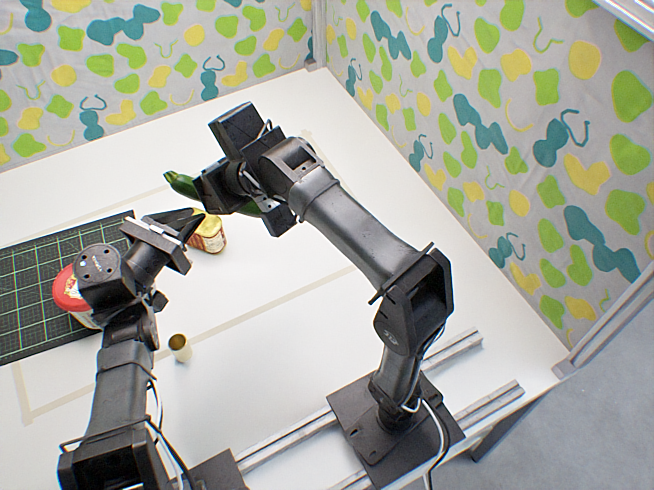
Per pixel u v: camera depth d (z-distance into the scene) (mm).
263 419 1015
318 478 955
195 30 1346
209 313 1142
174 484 755
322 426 978
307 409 1025
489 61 953
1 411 1025
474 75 1006
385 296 600
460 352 1077
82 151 1415
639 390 1854
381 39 1256
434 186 1313
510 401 1006
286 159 668
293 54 1551
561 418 1801
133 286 737
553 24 795
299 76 1585
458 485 1684
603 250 890
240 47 1447
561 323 1075
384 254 618
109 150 1417
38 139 1356
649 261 813
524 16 838
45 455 979
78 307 1025
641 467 1711
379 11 1214
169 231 781
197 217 854
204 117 1487
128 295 720
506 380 1056
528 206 1019
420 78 1175
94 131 1418
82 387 1052
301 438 969
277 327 1123
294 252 1230
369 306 1150
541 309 1118
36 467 967
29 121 1309
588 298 972
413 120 1275
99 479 554
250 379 1059
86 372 1069
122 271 699
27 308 1147
